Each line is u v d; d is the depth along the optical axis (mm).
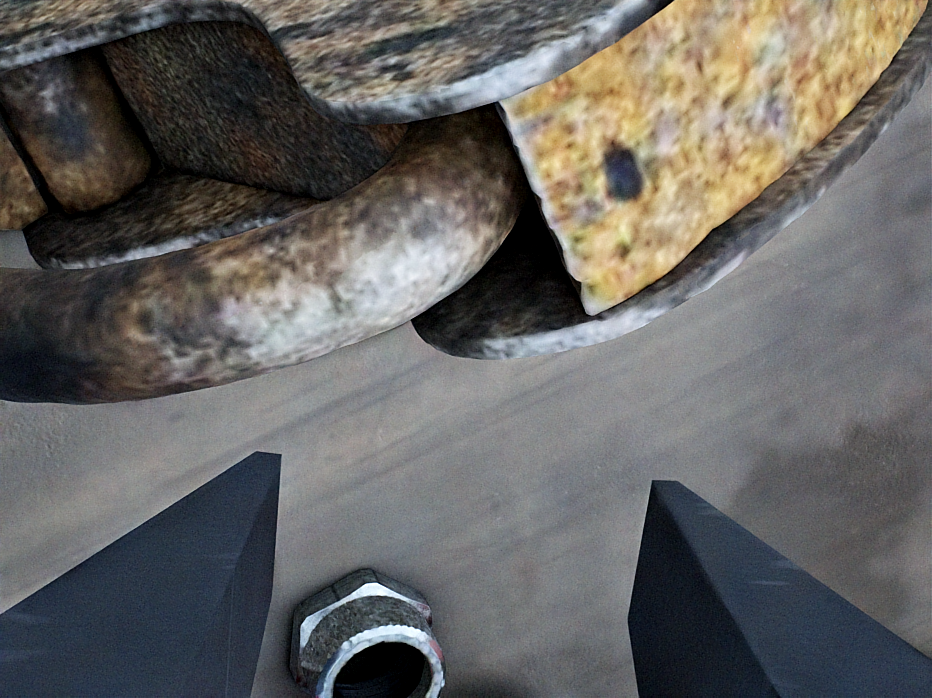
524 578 297
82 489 269
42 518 269
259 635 126
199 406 269
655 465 296
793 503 306
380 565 289
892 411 304
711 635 113
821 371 297
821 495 307
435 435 282
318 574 286
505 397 283
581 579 301
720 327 289
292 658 289
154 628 102
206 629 102
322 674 279
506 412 284
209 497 118
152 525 113
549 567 298
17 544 270
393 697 291
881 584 318
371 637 278
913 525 315
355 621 280
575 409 287
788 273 288
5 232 251
